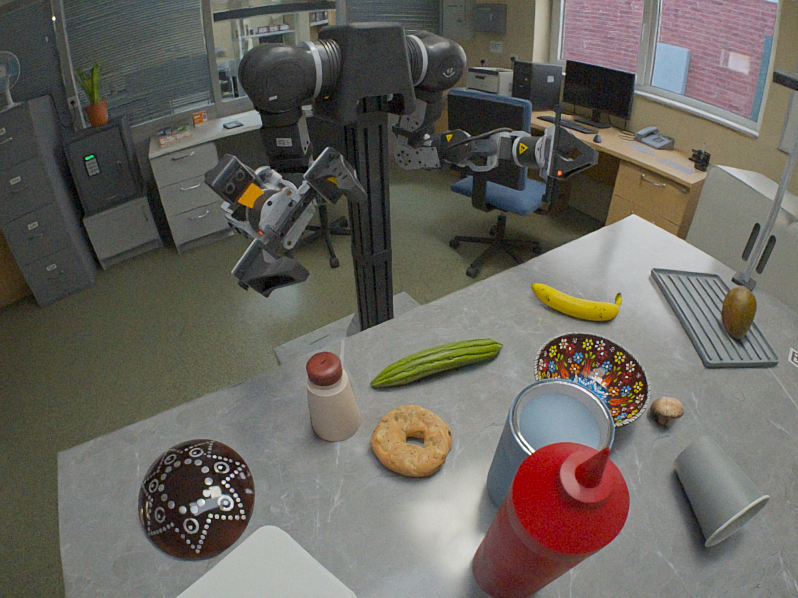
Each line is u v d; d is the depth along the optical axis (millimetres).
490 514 364
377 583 308
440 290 2023
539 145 597
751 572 243
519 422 326
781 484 316
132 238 2309
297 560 262
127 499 354
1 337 1693
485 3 2604
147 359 1620
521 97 2383
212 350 1681
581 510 180
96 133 1841
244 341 1732
